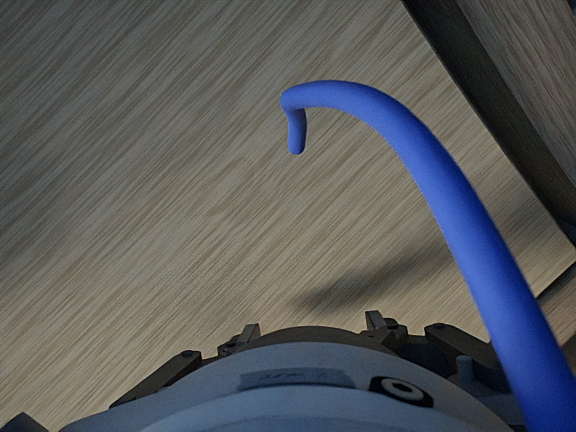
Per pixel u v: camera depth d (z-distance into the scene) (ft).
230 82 0.763
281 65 0.778
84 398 0.868
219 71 0.752
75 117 0.715
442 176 0.172
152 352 0.879
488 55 0.940
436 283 1.024
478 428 0.236
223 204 0.825
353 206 0.904
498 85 0.998
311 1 0.760
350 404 0.203
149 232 0.803
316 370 0.251
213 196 0.815
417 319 1.042
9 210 0.732
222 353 0.714
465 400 0.275
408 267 0.989
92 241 0.781
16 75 0.679
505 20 0.914
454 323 1.076
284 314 0.937
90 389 0.866
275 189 0.845
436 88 0.874
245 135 0.797
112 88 0.717
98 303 0.818
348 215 0.907
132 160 0.758
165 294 0.849
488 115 1.133
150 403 0.268
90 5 0.677
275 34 0.760
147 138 0.753
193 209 0.813
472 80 1.060
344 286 0.958
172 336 0.880
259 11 0.742
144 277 0.827
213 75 0.752
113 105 0.725
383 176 0.901
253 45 0.755
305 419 0.185
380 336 0.640
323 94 0.274
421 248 0.983
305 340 0.419
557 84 0.994
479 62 0.983
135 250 0.807
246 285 0.891
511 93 0.986
